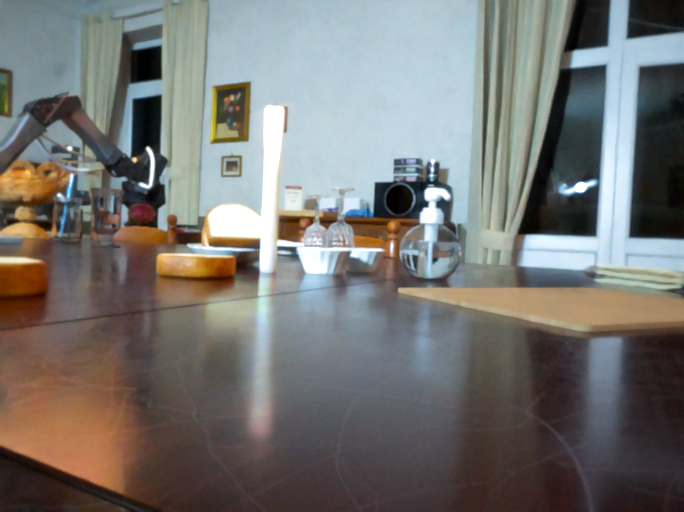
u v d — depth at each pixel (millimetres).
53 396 154
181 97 4981
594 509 102
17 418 136
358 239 1681
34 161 5716
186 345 231
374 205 3809
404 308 392
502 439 137
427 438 135
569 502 105
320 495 103
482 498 105
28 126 1306
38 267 370
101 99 5578
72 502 96
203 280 540
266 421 142
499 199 3592
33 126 1315
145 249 1267
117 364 194
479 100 3699
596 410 165
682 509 104
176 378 179
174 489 102
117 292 408
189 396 160
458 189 3933
